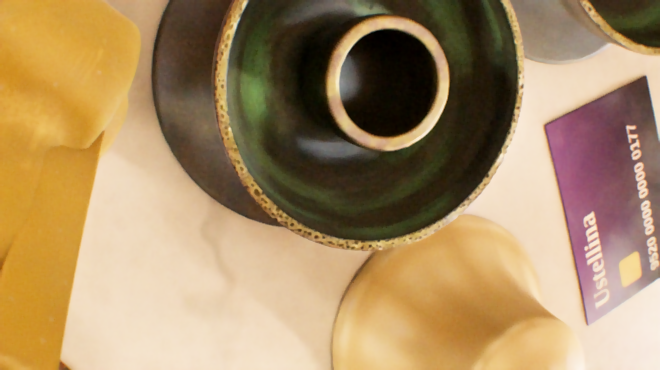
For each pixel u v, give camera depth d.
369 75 0.206
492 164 0.198
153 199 0.219
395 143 0.183
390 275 0.242
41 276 0.051
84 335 0.218
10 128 0.058
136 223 0.218
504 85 0.200
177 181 0.221
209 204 0.226
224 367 0.237
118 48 0.065
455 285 0.235
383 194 0.207
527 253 0.267
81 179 0.061
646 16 0.232
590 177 0.277
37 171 0.057
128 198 0.216
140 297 0.223
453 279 0.237
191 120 0.214
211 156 0.218
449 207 0.197
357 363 0.244
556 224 0.276
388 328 0.238
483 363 0.209
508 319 0.216
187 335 0.231
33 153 0.058
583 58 0.261
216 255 0.229
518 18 0.247
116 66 0.064
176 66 0.209
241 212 0.225
